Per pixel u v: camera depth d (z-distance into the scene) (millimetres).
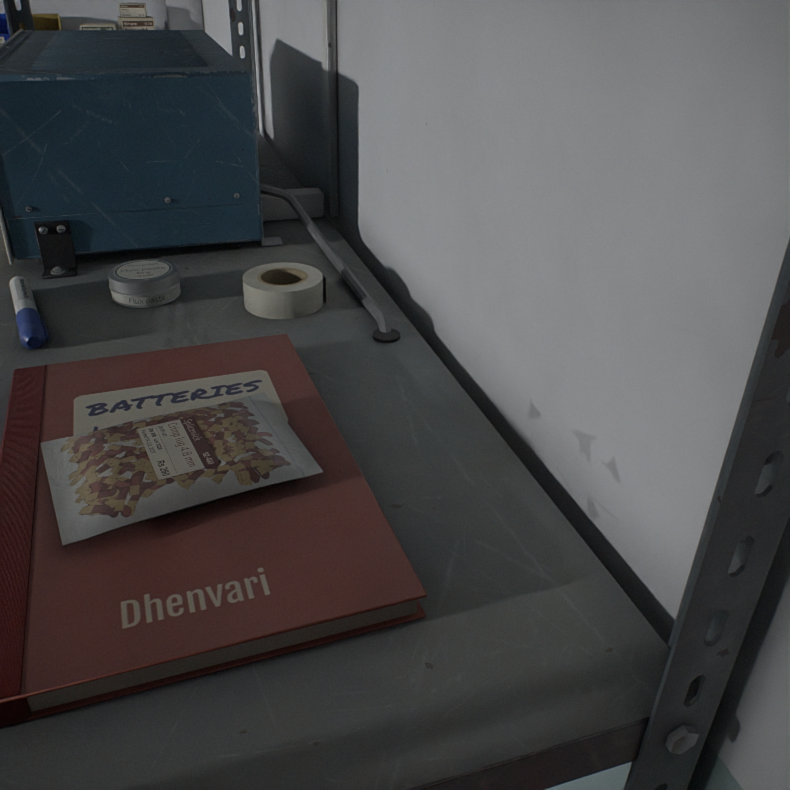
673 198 332
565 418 452
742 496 261
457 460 483
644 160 348
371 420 522
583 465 439
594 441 424
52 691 312
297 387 527
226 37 1736
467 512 438
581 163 398
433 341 659
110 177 723
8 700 302
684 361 340
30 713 311
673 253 337
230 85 717
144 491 397
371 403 541
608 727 317
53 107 679
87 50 814
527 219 464
